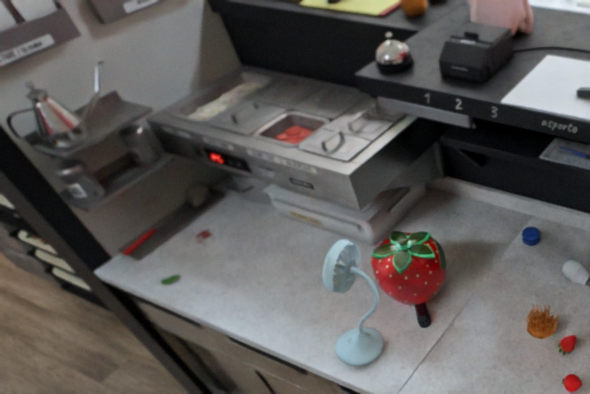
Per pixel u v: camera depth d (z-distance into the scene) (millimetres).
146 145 1480
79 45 1346
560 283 1475
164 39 1528
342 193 1381
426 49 1288
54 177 1389
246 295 1467
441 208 1703
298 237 1625
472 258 1547
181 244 1616
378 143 1407
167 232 1653
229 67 1737
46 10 1251
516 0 1253
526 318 1394
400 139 1454
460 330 1371
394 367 1299
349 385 1280
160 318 1647
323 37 1539
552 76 1175
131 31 1444
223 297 1464
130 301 1663
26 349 2531
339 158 1354
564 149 1379
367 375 1284
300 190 1452
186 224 1669
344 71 1599
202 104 1624
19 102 1273
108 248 1572
